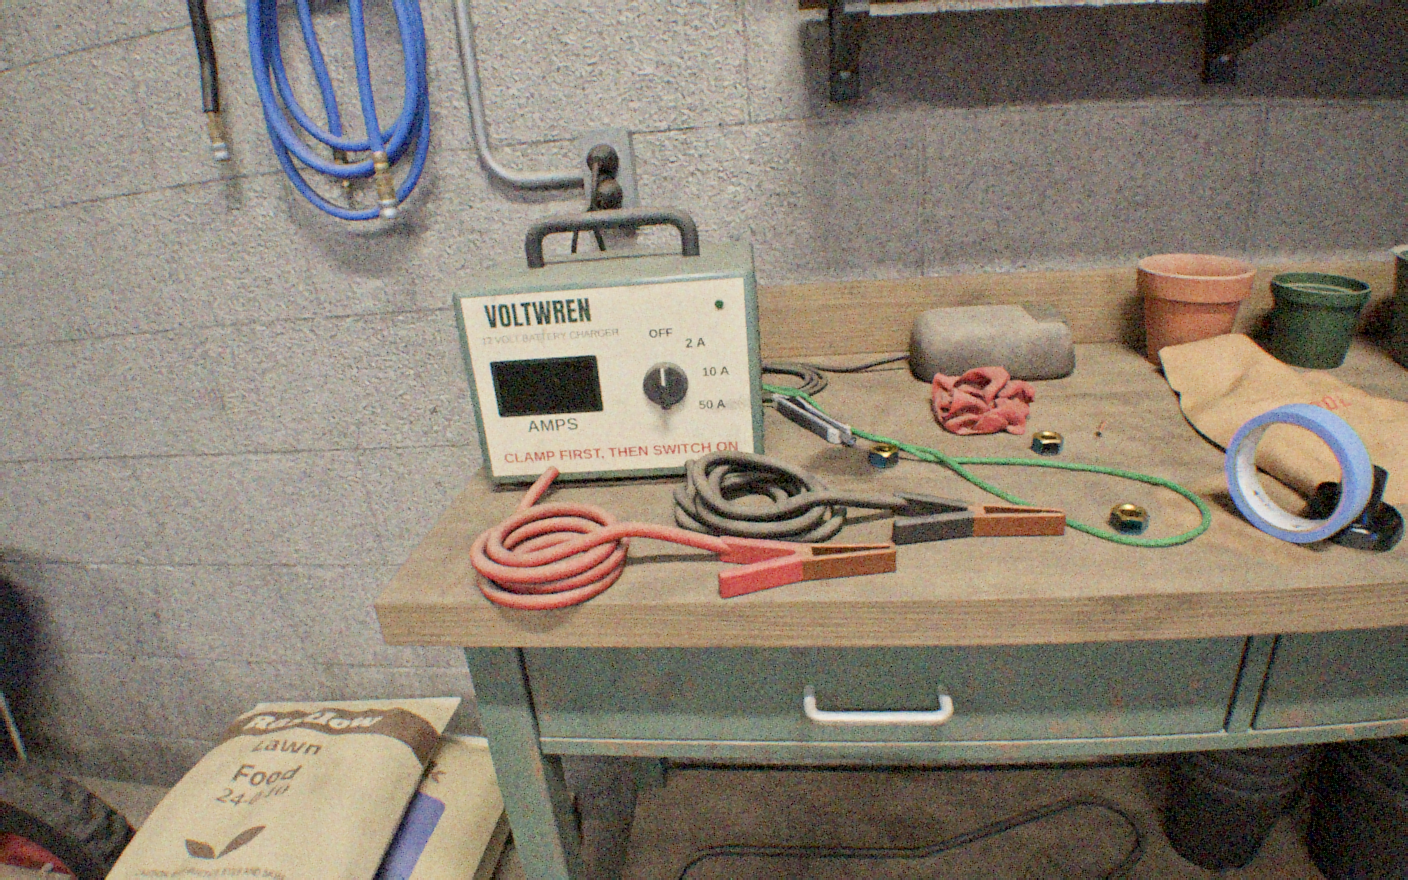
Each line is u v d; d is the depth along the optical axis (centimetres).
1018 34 88.1
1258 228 93.0
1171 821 103.9
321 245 107.3
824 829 115.6
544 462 70.7
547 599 54.8
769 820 118.1
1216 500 59.8
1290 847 101.4
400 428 117.2
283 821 89.2
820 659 61.0
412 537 124.7
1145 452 69.2
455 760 118.7
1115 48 87.4
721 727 64.7
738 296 64.1
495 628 57.6
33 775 110.2
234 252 109.0
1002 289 96.0
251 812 91.3
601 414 68.6
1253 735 59.7
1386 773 83.8
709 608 54.9
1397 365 82.4
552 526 62.6
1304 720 58.7
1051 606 51.9
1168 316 84.1
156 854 86.3
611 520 59.6
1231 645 56.7
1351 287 83.7
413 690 137.5
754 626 55.1
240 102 100.6
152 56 99.1
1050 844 108.6
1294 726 59.1
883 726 62.9
